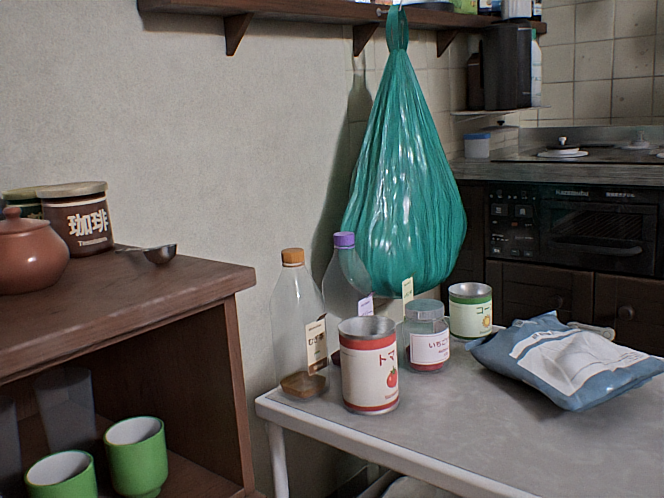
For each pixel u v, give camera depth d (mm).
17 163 924
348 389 824
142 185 1087
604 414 783
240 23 1157
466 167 1724
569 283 1636
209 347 730
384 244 1309
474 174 1713
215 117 1193
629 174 1460
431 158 1381
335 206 1489
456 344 1027
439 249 1417
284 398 881
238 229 1264
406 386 892
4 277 615
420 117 1377
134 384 861
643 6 1898
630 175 1460
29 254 622
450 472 691
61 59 958
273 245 1344
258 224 1304
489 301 1024
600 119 2045
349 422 804
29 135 933
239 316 1288
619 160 1546
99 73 1007
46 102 947
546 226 1629
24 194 842
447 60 1810
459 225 1459
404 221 1334
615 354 822
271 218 1331
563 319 1667
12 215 641
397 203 1333
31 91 929
